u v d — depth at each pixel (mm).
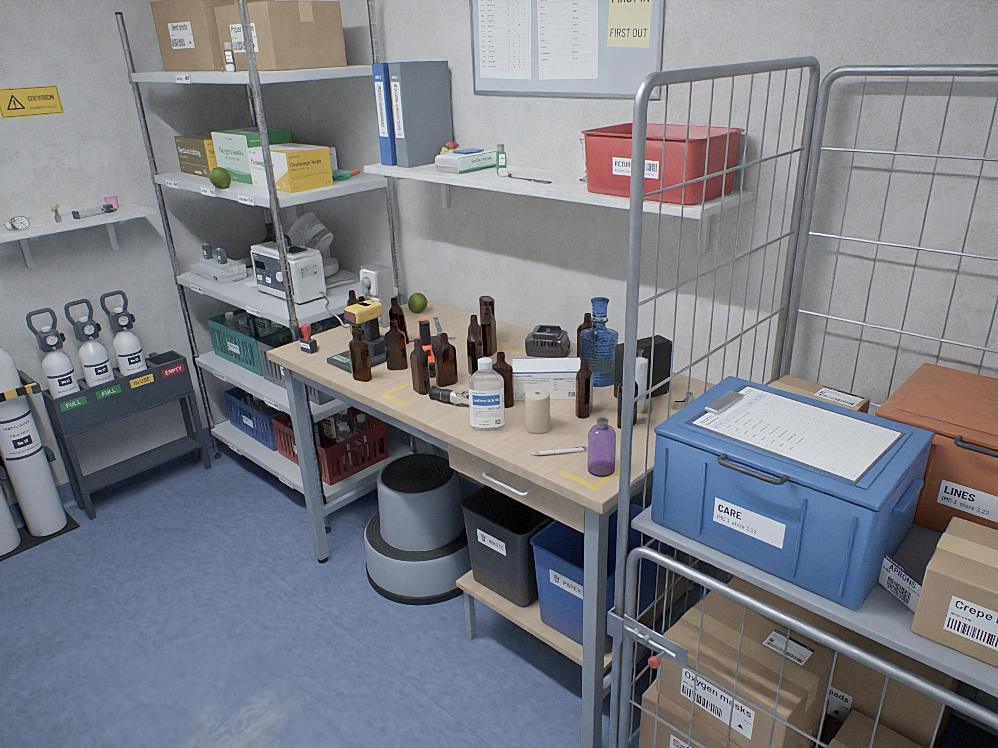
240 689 2231
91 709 2183
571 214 2239
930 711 1551
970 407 1399
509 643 2361
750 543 1317
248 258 3345
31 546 2912
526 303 2495
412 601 2529
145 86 2976
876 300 1709
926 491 1390
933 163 1541
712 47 1779
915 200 1586
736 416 1396
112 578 2725
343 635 2420
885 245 1657
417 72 2287
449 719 2105
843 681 1674
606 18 1940
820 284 1787
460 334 2494
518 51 2169
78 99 2816
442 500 2485
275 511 3081
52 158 2804
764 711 1379
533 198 2322
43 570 2782
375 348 2287
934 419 1367
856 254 1706
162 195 2998
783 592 1276
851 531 1172
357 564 2748
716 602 1726
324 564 2755
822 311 1805
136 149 3013
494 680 2227
